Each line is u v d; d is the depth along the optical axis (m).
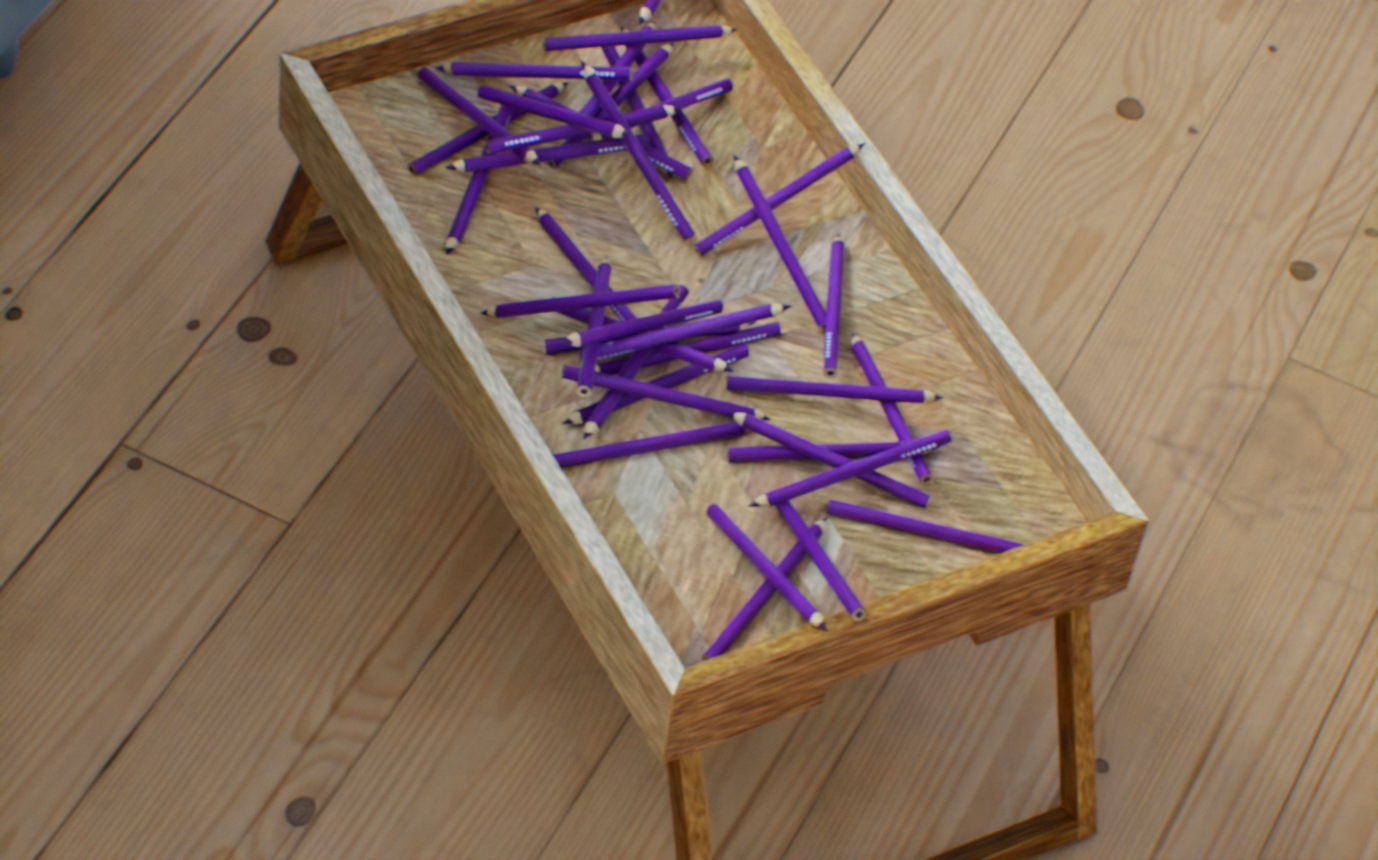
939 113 2.391
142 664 2.038
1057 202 2.349
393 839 1.979
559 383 1.952
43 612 2.054
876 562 1.894
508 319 1.978
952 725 2.068
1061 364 2.257
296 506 2.123
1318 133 2.415
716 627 1.856
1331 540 2.186
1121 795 2.048
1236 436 2.233
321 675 2.046
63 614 2.055
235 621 2.064
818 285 2.018
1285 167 2.391
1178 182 2.372
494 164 2.030
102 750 1.998
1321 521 2.195
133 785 1.985
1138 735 2.077
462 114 2.077
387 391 2.187
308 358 2.197
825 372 1.956
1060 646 1.966
